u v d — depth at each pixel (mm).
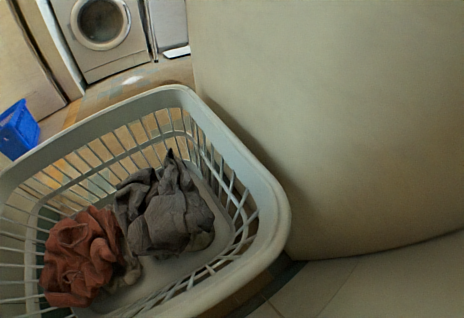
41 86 521
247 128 230
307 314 106
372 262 104
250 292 270
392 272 73
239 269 112
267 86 154
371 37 59
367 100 79
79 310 157
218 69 221
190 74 933
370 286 80
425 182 61
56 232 173
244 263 116
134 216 272
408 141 65
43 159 186
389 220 91
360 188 109
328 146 123
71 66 662
